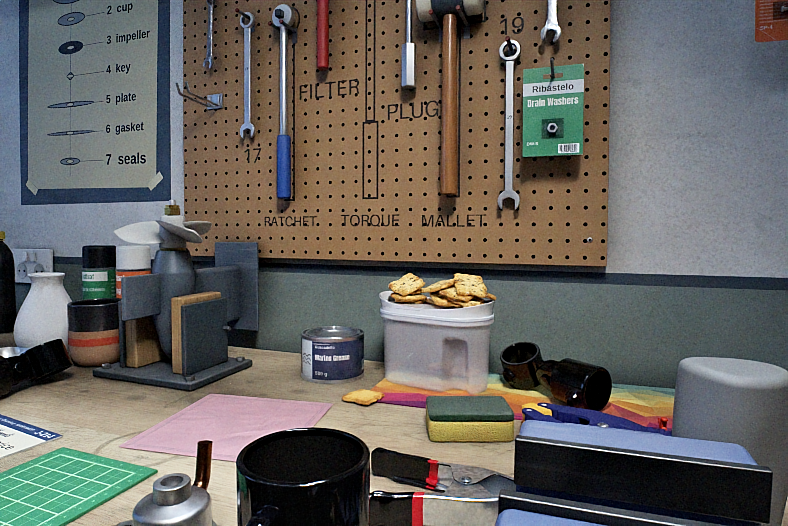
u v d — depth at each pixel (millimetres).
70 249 1171
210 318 795
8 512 392
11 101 1228
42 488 432
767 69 683
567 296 788
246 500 279
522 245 787
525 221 784
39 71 1187
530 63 772
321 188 907
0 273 1088
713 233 715
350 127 882
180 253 790
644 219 746
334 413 633
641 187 745
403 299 745
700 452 233
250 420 604
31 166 1208
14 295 1116
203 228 849
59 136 1170
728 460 224
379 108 862
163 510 343
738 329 708
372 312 906
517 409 643
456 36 778
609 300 767
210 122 987
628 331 759
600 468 232
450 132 776
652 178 740
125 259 978
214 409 640
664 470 223
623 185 754
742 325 706
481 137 803
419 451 524
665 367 743
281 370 827
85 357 820
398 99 849
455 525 381
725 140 705
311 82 906
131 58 1082
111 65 1103
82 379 764
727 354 714
